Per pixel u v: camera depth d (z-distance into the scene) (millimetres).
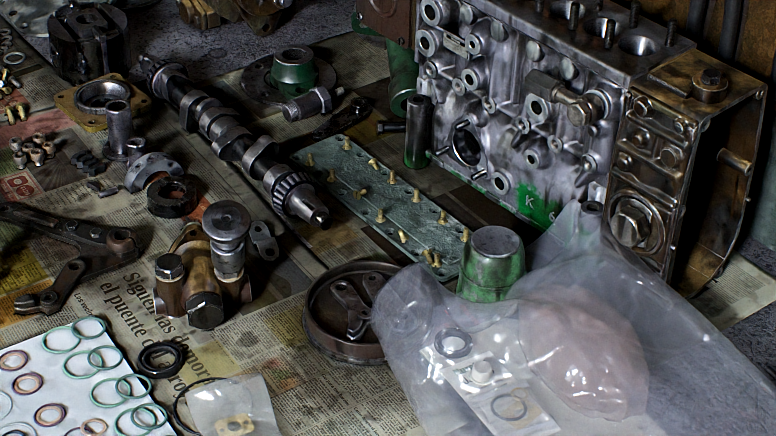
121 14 1419
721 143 1107
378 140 1327
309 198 1187
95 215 1222
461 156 1238
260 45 1475
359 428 1015
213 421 1019
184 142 1319
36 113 1356
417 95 1258
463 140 1242
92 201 1239
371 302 1117
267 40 1484
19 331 1096
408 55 1366
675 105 1009
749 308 1134
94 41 1371
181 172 1272
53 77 1412
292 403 1036
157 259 1084
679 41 1075
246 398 1039
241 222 1026
